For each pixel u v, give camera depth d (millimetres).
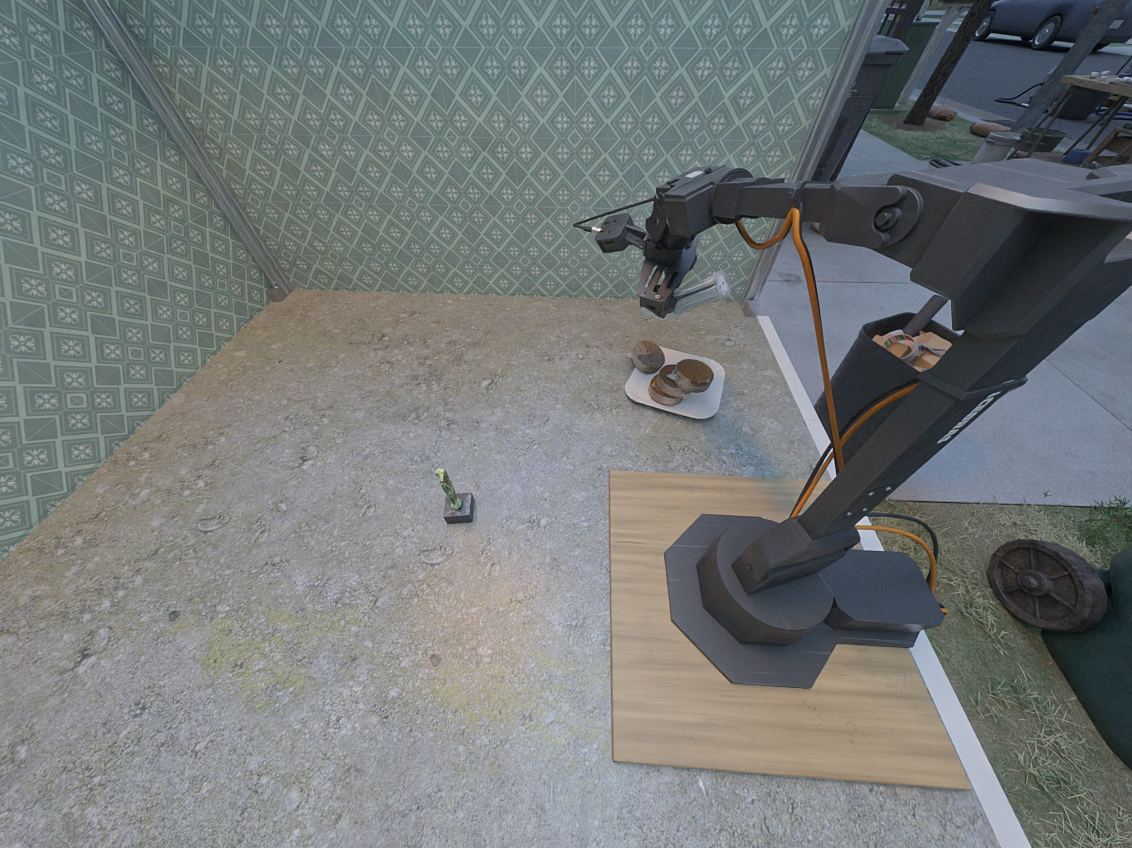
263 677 426
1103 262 142
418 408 694
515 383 737
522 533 536
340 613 469
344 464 614
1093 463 1465
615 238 512
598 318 879
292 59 621
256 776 373
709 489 566
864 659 424
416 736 392
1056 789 886
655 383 695
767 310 2154
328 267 911
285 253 889
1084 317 169
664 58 594
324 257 891
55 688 420
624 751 374
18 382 521
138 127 644
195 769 376
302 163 739
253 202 803
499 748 386
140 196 651
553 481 592
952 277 164
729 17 556
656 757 371
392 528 542
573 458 620
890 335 1219
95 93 587
